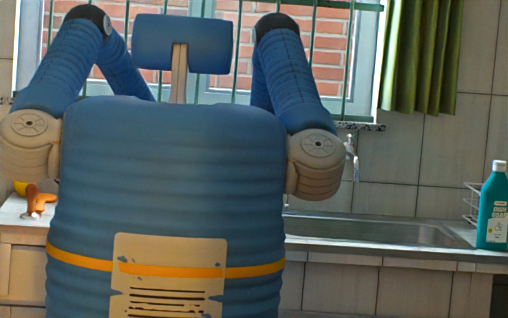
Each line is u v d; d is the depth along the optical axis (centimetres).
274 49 298.5
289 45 298.7
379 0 418.5
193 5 414.4
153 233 251.5
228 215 254.0
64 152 262.0
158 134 251.2
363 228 401.1
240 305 258.3
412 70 400.9
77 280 256.9
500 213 365.1
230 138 254.1
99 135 254.5
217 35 268.4
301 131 275.8
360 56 420.2
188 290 253.2
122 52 314.9
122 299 253.0
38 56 414.2
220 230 253.4
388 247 357.9
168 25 269.4
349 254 355.3
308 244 354.0
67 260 257.9
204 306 254.3
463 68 412.1
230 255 255.3
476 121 414.4
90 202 254.1
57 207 261.7
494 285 422.1
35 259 350.7
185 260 252.0
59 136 266.2
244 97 419.0
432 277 361.6
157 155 250.8
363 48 419.9
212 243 253.0
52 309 263.7
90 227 254.6
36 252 350.5
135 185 251.1
